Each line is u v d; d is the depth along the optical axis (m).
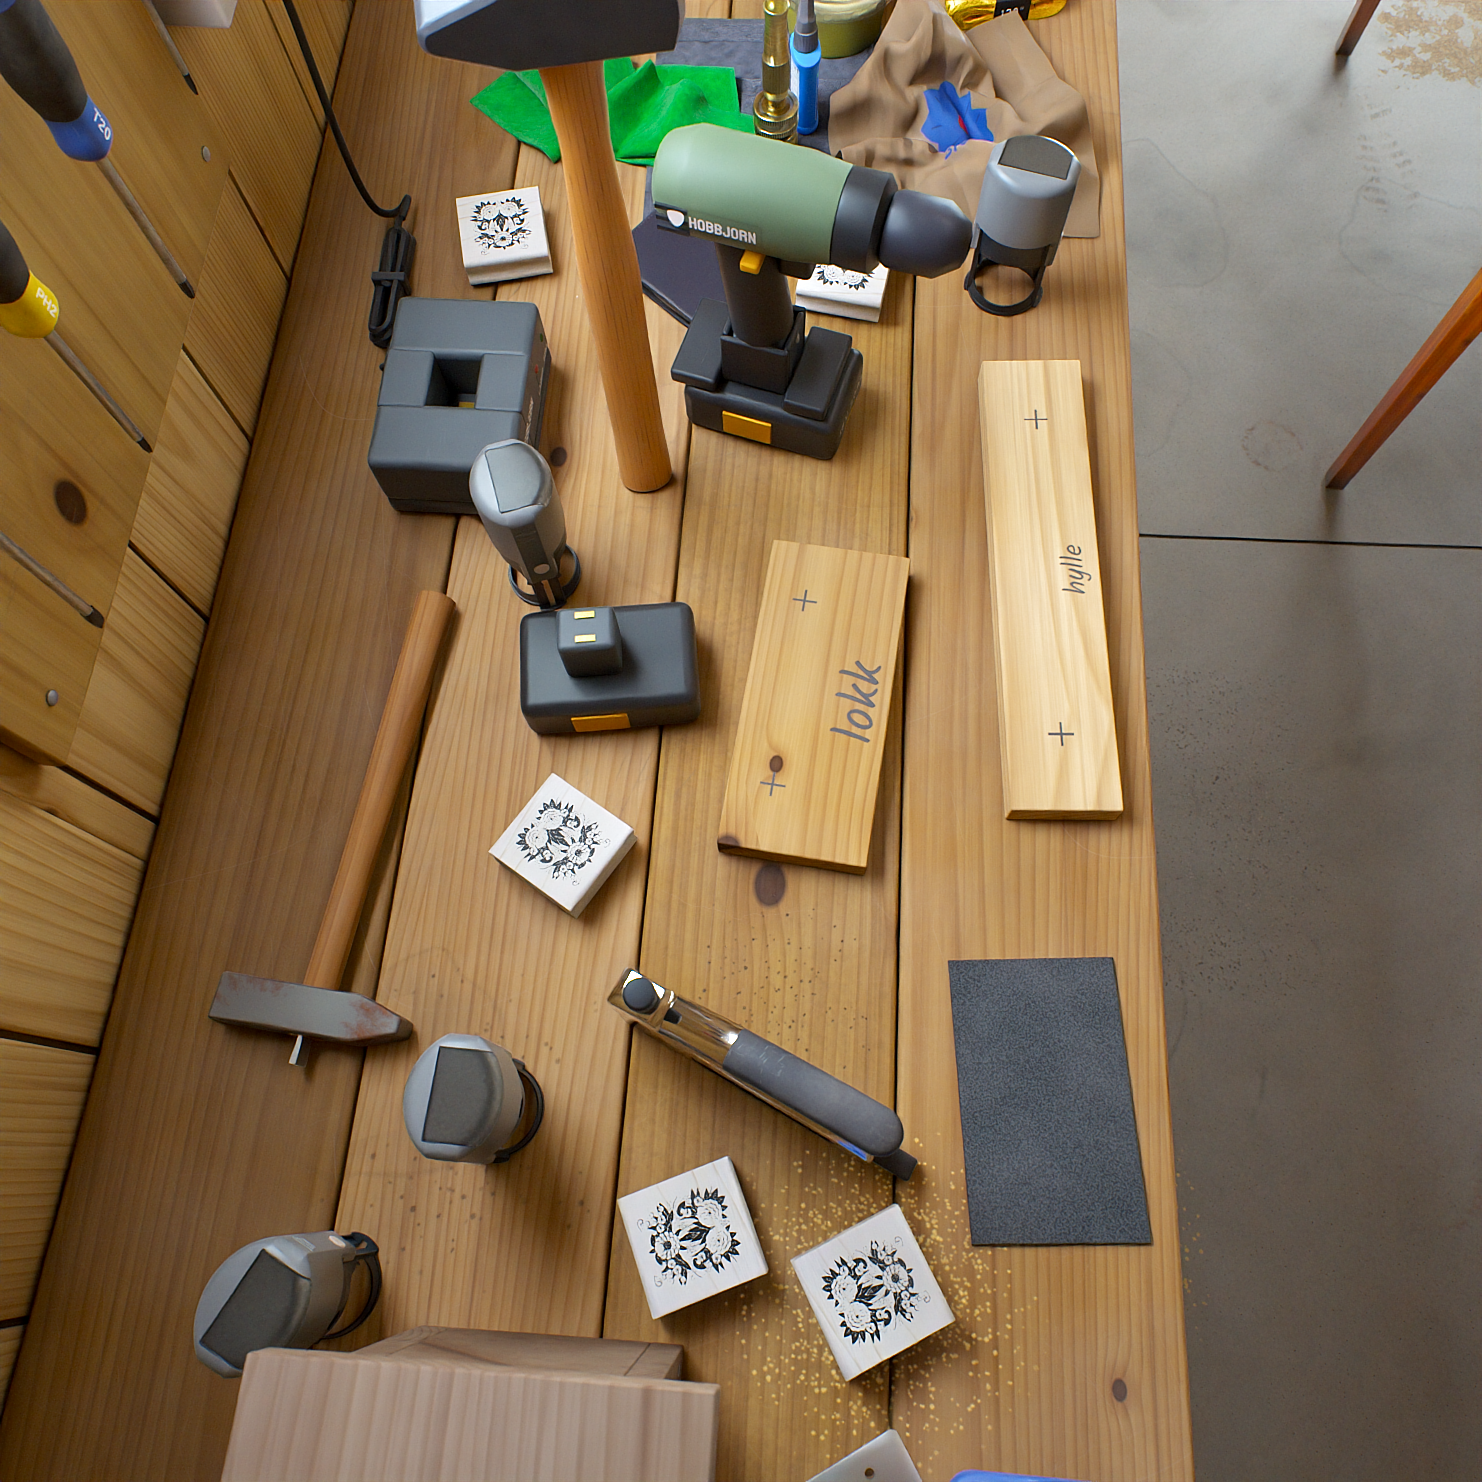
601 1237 0.686
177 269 0.676
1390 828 1.657
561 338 0.906
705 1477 0.427
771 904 0.750
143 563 0.759
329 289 0.928
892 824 0.766
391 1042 0.727
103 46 0.671
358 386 0.896
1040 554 0.807
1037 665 0.779
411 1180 0.699
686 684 0.758
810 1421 0.651
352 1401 0.445
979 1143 0.694
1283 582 1.792
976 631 0.812
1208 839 1.658
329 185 0.964
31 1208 0.687
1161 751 1.705
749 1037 0.605
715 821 0.770
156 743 0.785
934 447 0.863
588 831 0.742
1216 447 1.877
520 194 0.920
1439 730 1.704
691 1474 0.428
